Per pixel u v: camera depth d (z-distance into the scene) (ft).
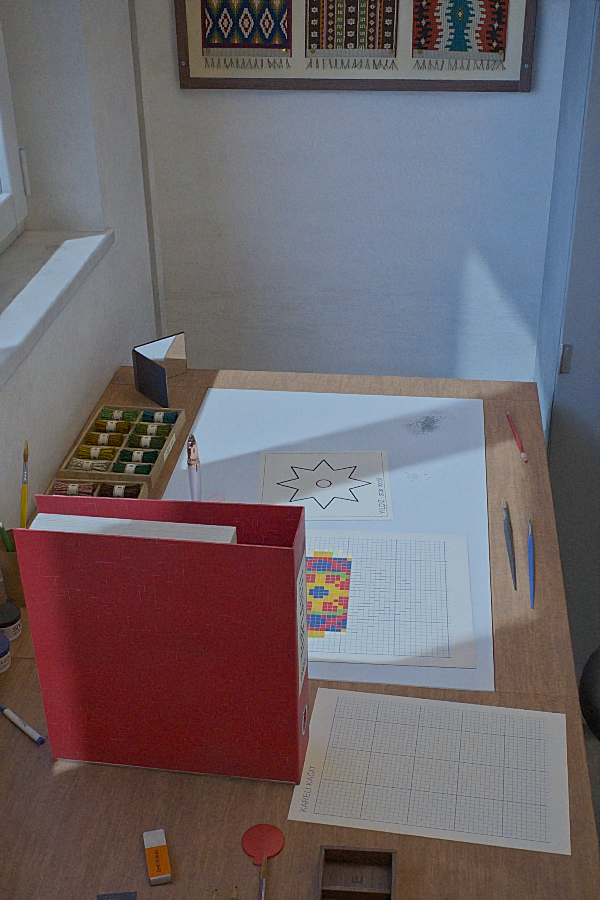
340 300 8.235
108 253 6.901
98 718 4.108
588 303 6.532
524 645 4.788
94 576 3.781
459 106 7.450
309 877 3.778
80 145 6.544
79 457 6.109
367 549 5.411
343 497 5.817
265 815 4.012
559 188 7.108
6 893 3.743
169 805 4.059
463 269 8.004
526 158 7.565
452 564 5.294
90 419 6.603
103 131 6.682
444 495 5.825
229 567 3.677
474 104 7.432
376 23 7.205
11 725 4.424
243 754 4.088
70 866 3.834
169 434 6.270
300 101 7.561
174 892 3.735
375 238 7.970
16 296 5.914
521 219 7.775
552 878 3.758
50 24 6.224
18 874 3.809
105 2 6.602
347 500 5.792
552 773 4.155
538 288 8.006
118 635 3.895
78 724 4.139
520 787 4.099
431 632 4.867
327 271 8.136
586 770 4.171
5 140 6.251
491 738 4.314
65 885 3.767
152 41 7.484
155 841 3.872
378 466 6.080
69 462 6.052
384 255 8.024
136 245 7.534
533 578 5.170
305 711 4.170
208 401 6.777
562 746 4.272
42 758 4.269
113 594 3.807
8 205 6.335
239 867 3.818
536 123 7.444
